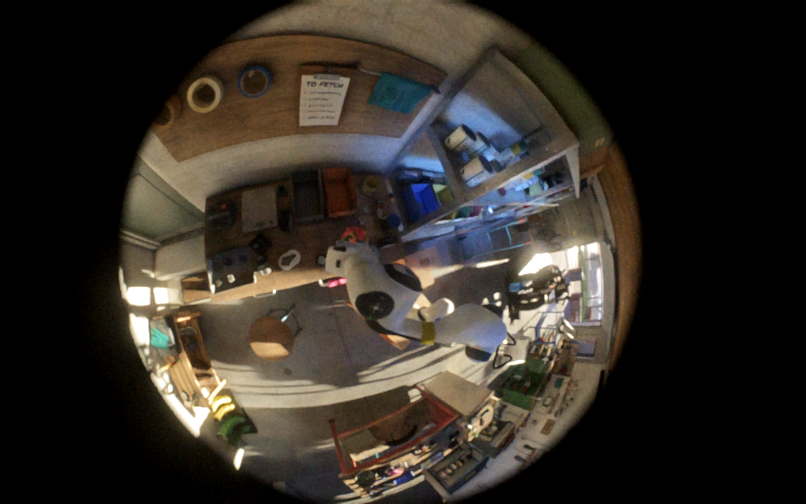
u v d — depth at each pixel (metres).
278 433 0.973
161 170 0.273
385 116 0.570
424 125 0.656
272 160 0.636
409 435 1.151
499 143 0.878
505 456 0.912
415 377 1.743
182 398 0.412
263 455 0.750
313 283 1.559
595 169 0.437
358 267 0.333
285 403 1.143
